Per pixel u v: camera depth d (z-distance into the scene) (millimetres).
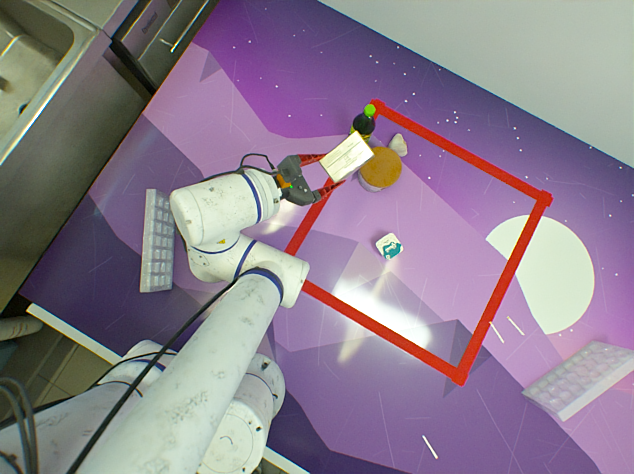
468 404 900
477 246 958
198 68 1017
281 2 1052
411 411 895
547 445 890
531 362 918
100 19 822
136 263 935
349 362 909
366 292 935
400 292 937
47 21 874
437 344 920
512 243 961
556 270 953
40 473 311
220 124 994
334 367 907
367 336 919
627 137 913
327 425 887
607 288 949
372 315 927
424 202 973
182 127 991
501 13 787
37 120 794
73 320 912
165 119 993
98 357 1570
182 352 365
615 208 981
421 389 903
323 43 1035
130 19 900
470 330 926
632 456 890
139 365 586
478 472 878
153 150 980
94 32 816
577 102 896
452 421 894
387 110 1009
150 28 955
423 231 961
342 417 890
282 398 862
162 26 993
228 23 1039
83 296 921
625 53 724
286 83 1015
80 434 378
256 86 1012
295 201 617
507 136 1005
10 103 1085
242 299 463
